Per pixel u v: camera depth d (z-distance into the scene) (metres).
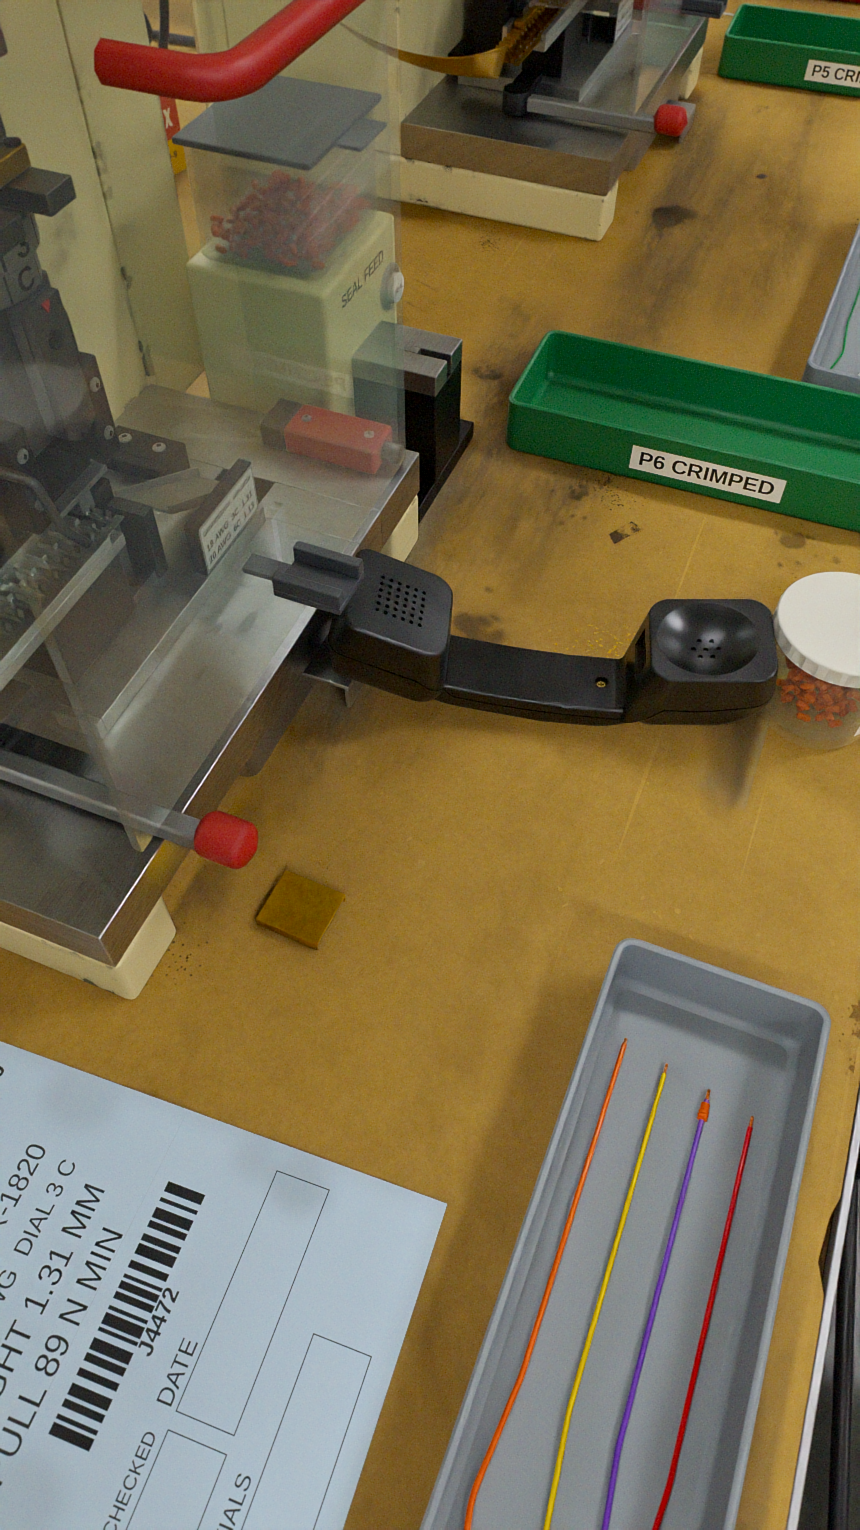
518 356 0.713
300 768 0.510
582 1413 0.350
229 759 0.449
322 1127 0.408
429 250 0.797
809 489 0.598
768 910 0.465
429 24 0.786
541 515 0.619
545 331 0.733
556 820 0.492
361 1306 0.370
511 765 0.511
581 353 0.676
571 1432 0.346
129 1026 0.432
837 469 0.640
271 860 0.479
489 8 0.810
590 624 0.567
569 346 0.675
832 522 0.609
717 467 0.609
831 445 0.654
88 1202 0.390
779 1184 0.381
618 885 0.472
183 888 0.470
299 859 0.479
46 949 0.425
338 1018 0.434
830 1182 0.396
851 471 0.639
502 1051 0.426
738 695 0.477
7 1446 0.345
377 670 0.487
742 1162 0.395
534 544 0.604
